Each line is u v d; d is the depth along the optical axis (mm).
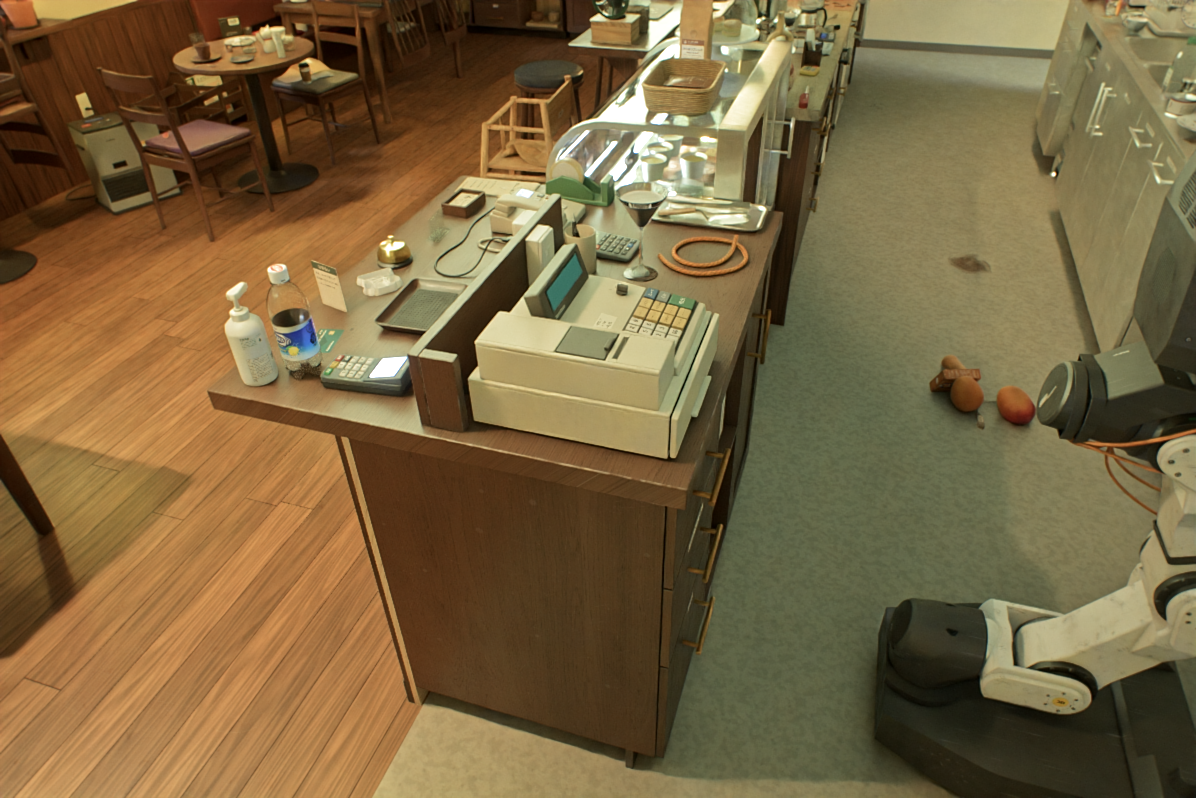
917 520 2441
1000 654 1675
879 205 4248
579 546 1435
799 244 3613
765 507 2495
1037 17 6253
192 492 2590
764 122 2415
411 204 4354
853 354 3151
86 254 3942
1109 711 1750
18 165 4294
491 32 7296
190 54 4211
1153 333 1218
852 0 4157
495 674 1780
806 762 1845
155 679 2045
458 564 1581
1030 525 2418
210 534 2442
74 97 4527
